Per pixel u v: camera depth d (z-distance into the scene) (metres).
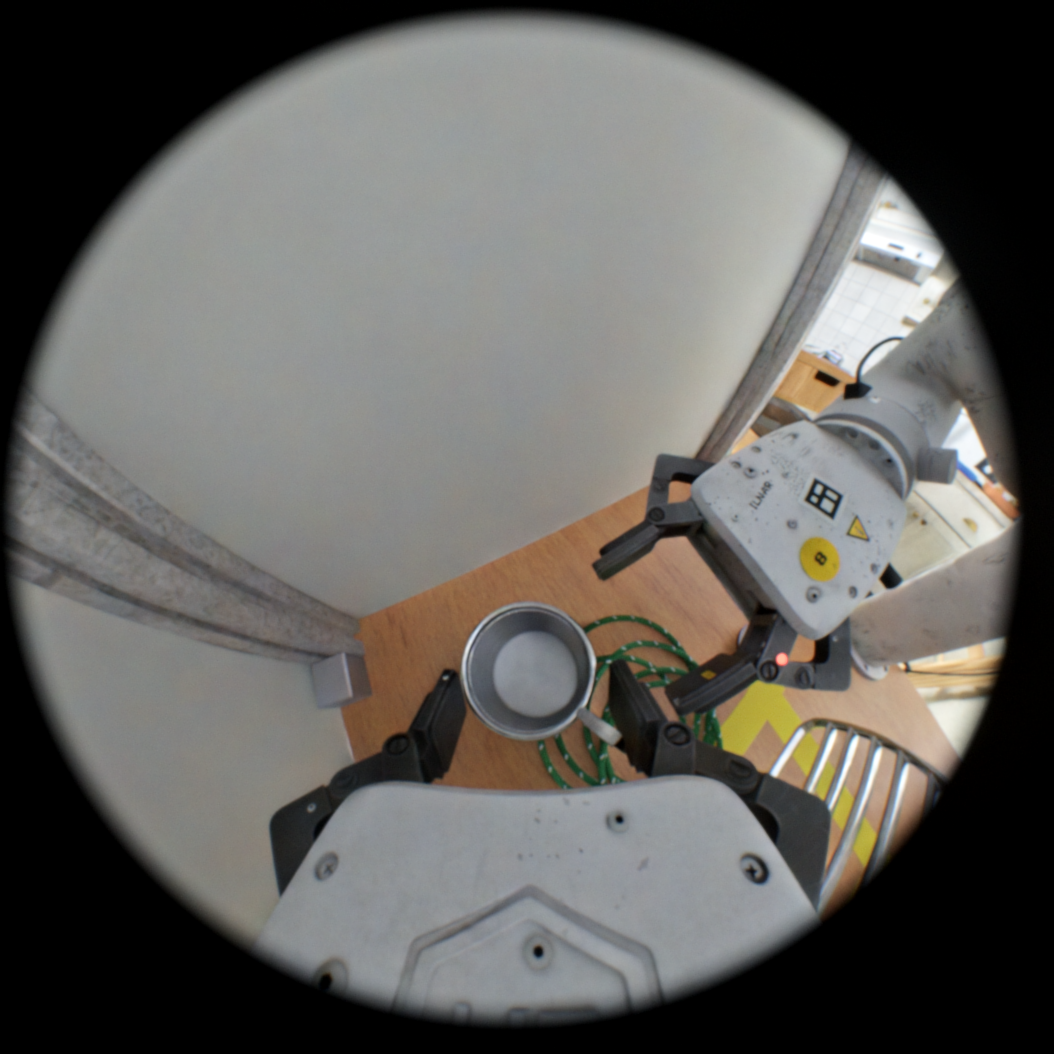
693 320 0.129
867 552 0.054
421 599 0.231
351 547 0.143
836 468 0.069
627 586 0.238
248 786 0.057
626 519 0.293
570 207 0.059
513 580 0.245
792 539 0.074
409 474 0.127
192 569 0.070
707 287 0.110
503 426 0.134
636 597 0.230
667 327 0.126
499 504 0.189
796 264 0.112
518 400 0.125
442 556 0.205
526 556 0.263
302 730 0.111
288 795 0.072
